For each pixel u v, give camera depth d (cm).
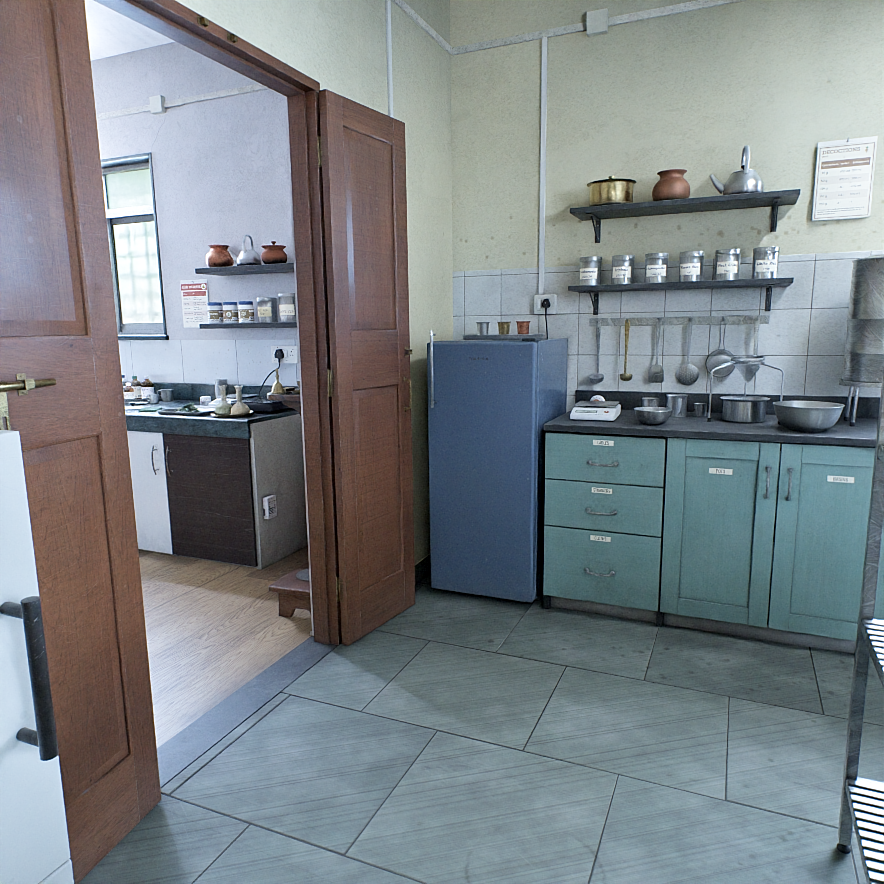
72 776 155.6
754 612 270.6
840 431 259.7
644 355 328.9
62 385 148.5
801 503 258.0
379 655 267.0
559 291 339.9
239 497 358.4
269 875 160.8
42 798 95.8
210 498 366.5
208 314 408.3
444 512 314.0
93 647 160.2
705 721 220.1
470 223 352.6
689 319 312.7
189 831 175.2
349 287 257.3
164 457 375.4
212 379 437.5
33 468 142.4
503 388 292.6
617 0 308.3
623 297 328.2
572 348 342.0
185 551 380.4
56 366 146.8
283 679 249.5
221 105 400.9
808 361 301.5
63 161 147.7
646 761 200.4
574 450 288.8
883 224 282.7
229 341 427.0
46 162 143.0
